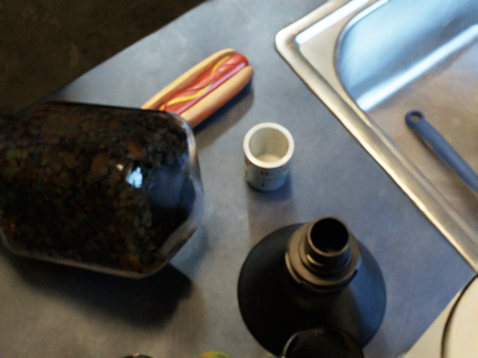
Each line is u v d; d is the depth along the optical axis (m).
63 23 1.968
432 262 0.772
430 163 0.999
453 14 1.039
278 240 0.713
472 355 0.448
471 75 1.049
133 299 0.754
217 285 0.760
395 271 0.768
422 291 0.761
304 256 0.652
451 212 0.796
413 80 1.042
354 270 0.654
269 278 0.698
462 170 0.963
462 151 1.007
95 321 0.745
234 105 0.838
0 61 1.922
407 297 0.758
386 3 0.901
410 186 0.799
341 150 0.819
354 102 0.845
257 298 0.719
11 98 1.883
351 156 0.816
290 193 0.799
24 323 0.744
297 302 0.680
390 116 1.023
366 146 0.817
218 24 0.878
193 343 0.738
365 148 0.817
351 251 0.661
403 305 0.755
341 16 0.887
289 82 0.850
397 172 0.805
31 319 0.745
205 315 0.749
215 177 0.805
